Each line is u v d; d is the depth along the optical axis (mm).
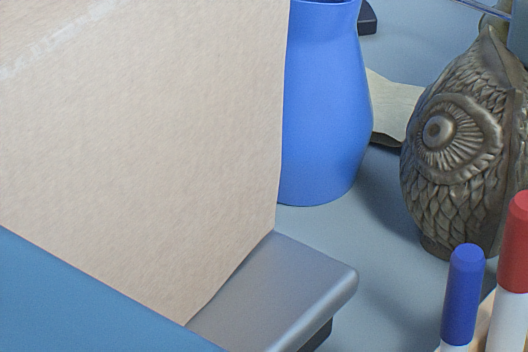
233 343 635
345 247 773
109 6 513
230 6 585
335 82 766
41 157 497
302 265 684
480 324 660
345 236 781
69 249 532
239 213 655
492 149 715
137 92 541
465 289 561
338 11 741
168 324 145
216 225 639
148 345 142
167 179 583
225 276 665
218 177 627
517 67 731
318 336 682
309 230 785
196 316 650
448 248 760
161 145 570
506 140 715
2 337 142
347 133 779
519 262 608
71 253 534
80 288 149
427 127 738
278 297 663
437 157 732
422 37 970
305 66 760
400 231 786
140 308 147
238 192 649
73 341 142
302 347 671
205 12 569
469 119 723
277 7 624
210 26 576
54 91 494
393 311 728
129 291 588
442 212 740
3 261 152
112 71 522
